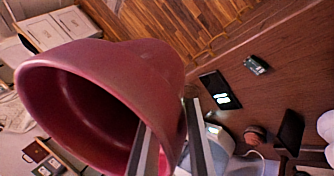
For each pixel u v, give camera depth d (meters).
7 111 1.643
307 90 0.318
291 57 0.298
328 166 0.349
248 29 0.473
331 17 0.233
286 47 0.292
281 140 0.318
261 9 0.612
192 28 1.358
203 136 0.072
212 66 0.425
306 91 0.321
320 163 0.363
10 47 1.981
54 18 1.956
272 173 0.519
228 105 0.470
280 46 0.297
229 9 1.086
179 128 0.099
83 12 2.230
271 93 0.370
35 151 1.679
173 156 0.091
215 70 0.420
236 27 0.686
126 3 1.644
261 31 0.304
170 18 1.430
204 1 1.155
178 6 1.305
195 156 0.064
